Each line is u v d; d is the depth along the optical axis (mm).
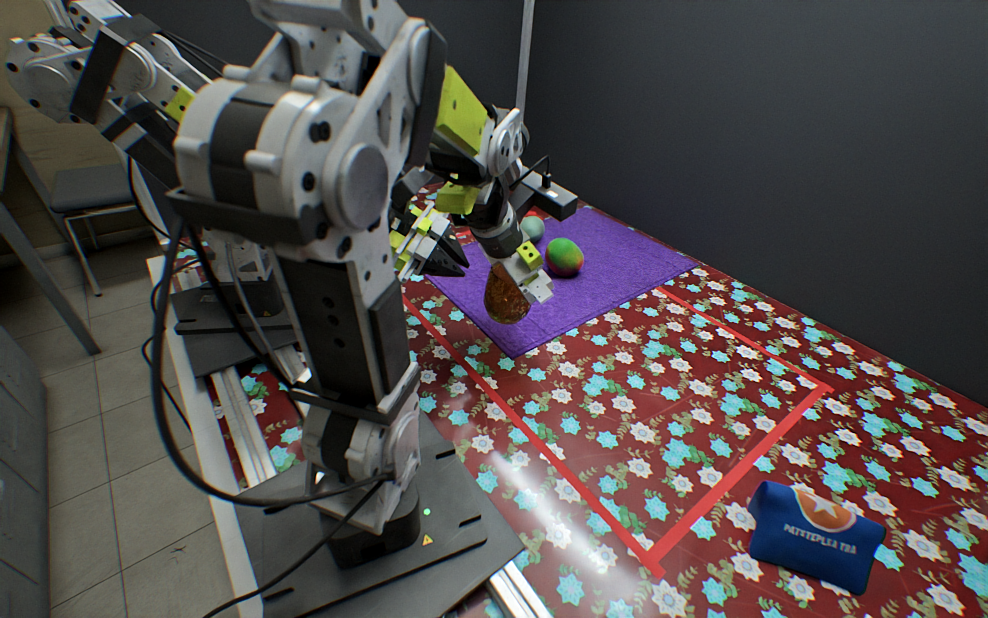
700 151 916
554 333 763
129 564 1195
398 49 220
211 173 192
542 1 1107
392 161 239
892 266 726
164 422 210
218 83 202
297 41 236
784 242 846
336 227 218
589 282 898
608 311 831
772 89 776
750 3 759
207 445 556
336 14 197
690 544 494
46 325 1903
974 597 469
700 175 934
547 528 497
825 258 800
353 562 404
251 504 252
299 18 211
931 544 512
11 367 1406
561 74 1137
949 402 698
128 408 1593
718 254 962
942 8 589
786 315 858
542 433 600
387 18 215
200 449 551
